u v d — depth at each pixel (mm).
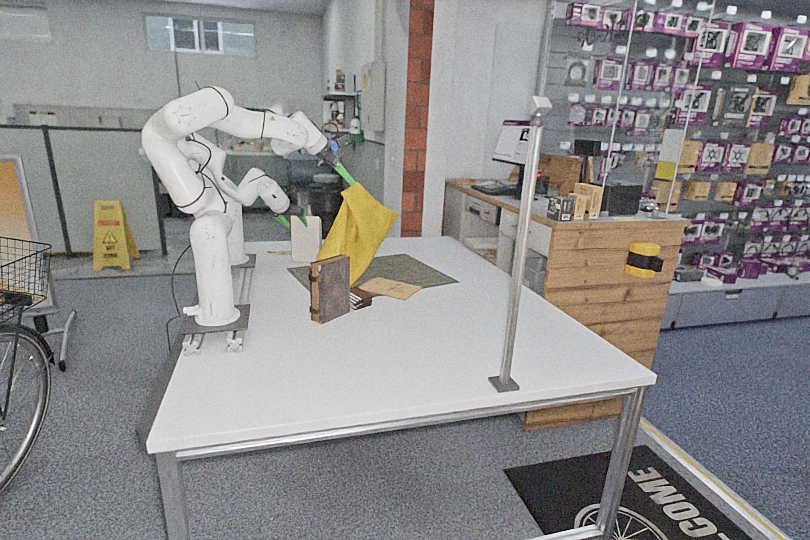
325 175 4460
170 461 931
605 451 2059
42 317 2695
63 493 1719
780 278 3607
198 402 1024
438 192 2779
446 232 3096
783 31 3148
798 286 3521
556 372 1209
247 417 980
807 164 3883
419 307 1596
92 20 5981
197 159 1569
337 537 1583
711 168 3402
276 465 1898
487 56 2964
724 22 3247
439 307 1603
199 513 1656
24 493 1712
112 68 6199
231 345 1239
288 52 6684
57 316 3168
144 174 4350
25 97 6055
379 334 1383
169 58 6331
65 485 1755
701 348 3080
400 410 1031
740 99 3304
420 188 2744
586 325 2061
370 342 1331
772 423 2307
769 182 3609
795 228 3870
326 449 2001
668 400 2469
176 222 5995
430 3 2435
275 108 6869
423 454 1995
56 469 1831
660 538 1624
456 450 2027
